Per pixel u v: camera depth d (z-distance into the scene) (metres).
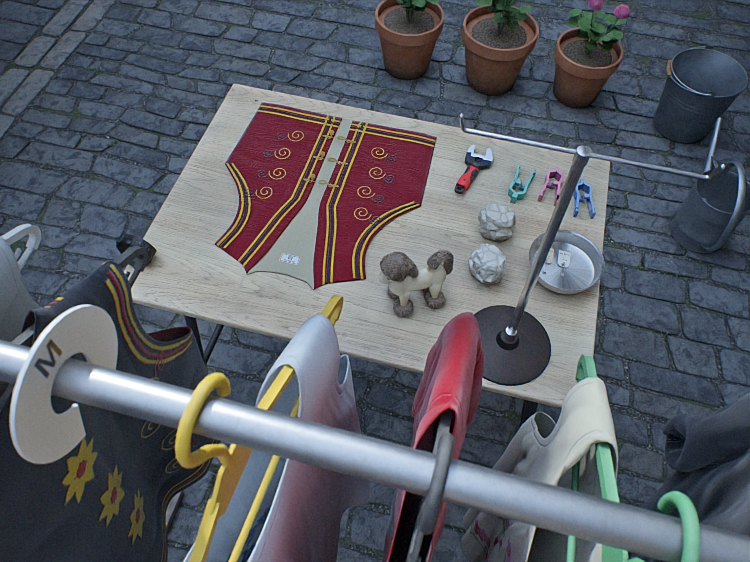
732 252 2.273
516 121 2.613
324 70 2.762
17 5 2.975
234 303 1.250
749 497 0.589
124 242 1.249
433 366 0.622
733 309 2.137
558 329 1.232
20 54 2.784
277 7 3.006
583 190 1.424
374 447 0.323
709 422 0.636
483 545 0.886
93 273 0.554
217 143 1.486
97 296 0.545
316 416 0.539
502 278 1.294
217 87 2.691
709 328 2.094
